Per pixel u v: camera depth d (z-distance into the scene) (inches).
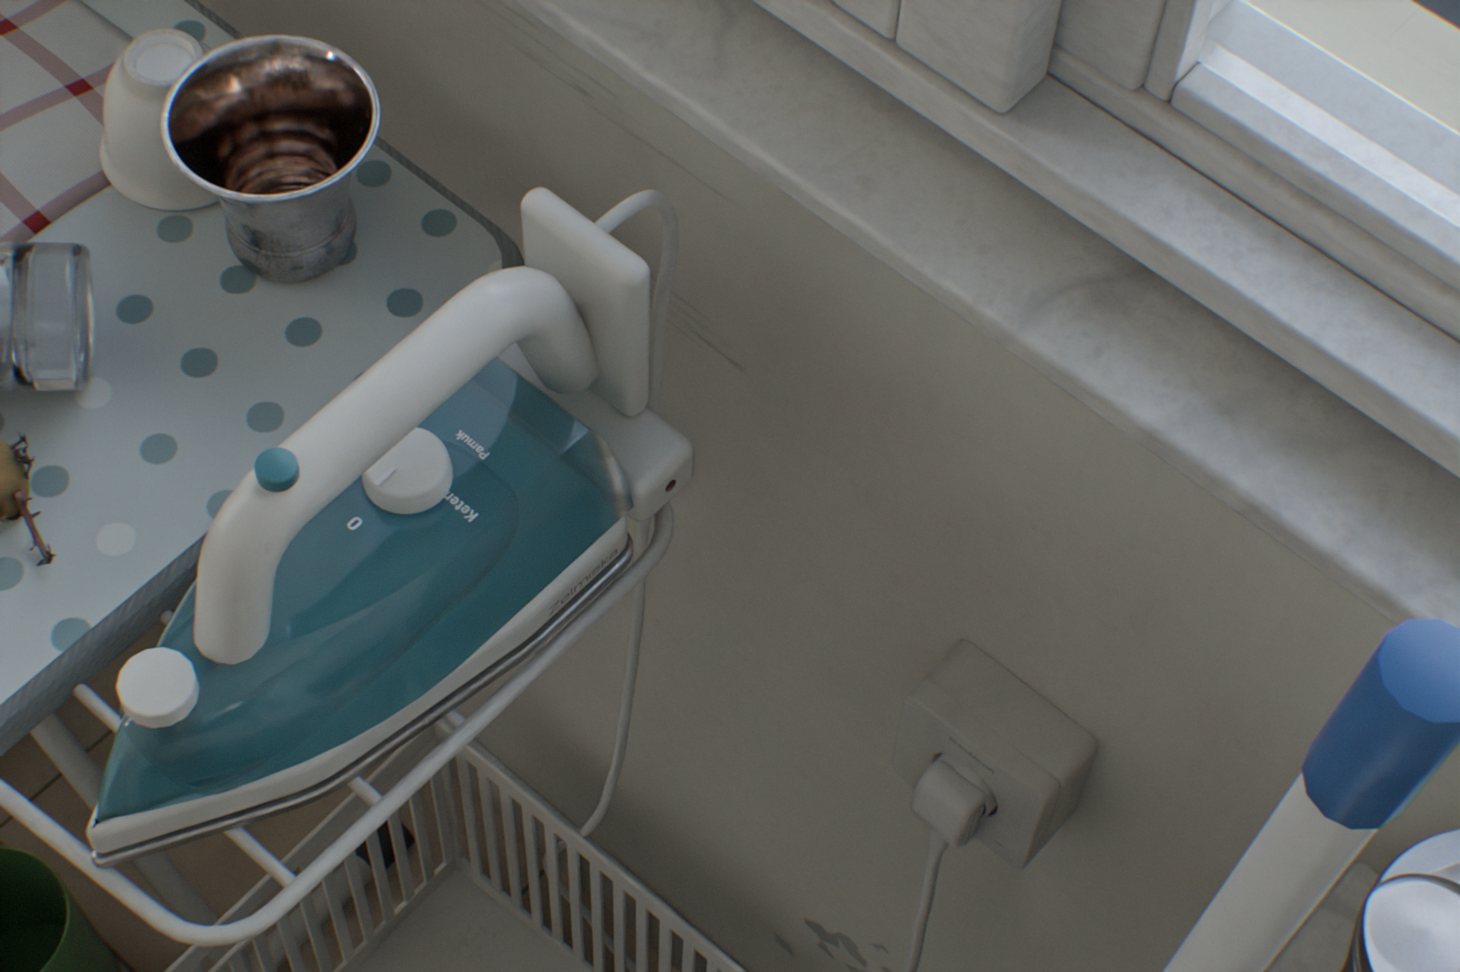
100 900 71.53
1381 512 32.74
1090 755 44.59
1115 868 47.53
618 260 35.33
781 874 60.78
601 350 37.20
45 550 36.62
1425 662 20.52
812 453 45.04
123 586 37.60
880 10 34.68
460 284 40.90
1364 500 32.84
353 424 33.33
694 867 65.08
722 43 36.87
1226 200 33.82
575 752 65.73
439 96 46.11
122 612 37.45
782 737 54.94
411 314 40.54
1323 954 38.31
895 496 43.90
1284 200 33.34
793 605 49.95
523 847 72.85
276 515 32.80
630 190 43.33
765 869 61.35
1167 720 42.34
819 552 47.52
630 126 41.86
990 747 44.35
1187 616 39.67
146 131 40.28
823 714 52.50
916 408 41.36
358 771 36.45
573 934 68.55
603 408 38.44
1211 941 25.82
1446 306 32.47
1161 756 43.32
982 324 34.54
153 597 37.71
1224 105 33.55
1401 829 39.37
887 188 35.46
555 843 64.13
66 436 39.04
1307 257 33.33
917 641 47.08
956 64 34.26
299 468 32.88
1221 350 34.10
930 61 34.63
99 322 40.25
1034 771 44.12
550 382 37.39
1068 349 34.02
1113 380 33.76
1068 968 52.25
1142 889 47.30
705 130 36.33
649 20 37.07
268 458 32.75
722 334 44.45
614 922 65.09
